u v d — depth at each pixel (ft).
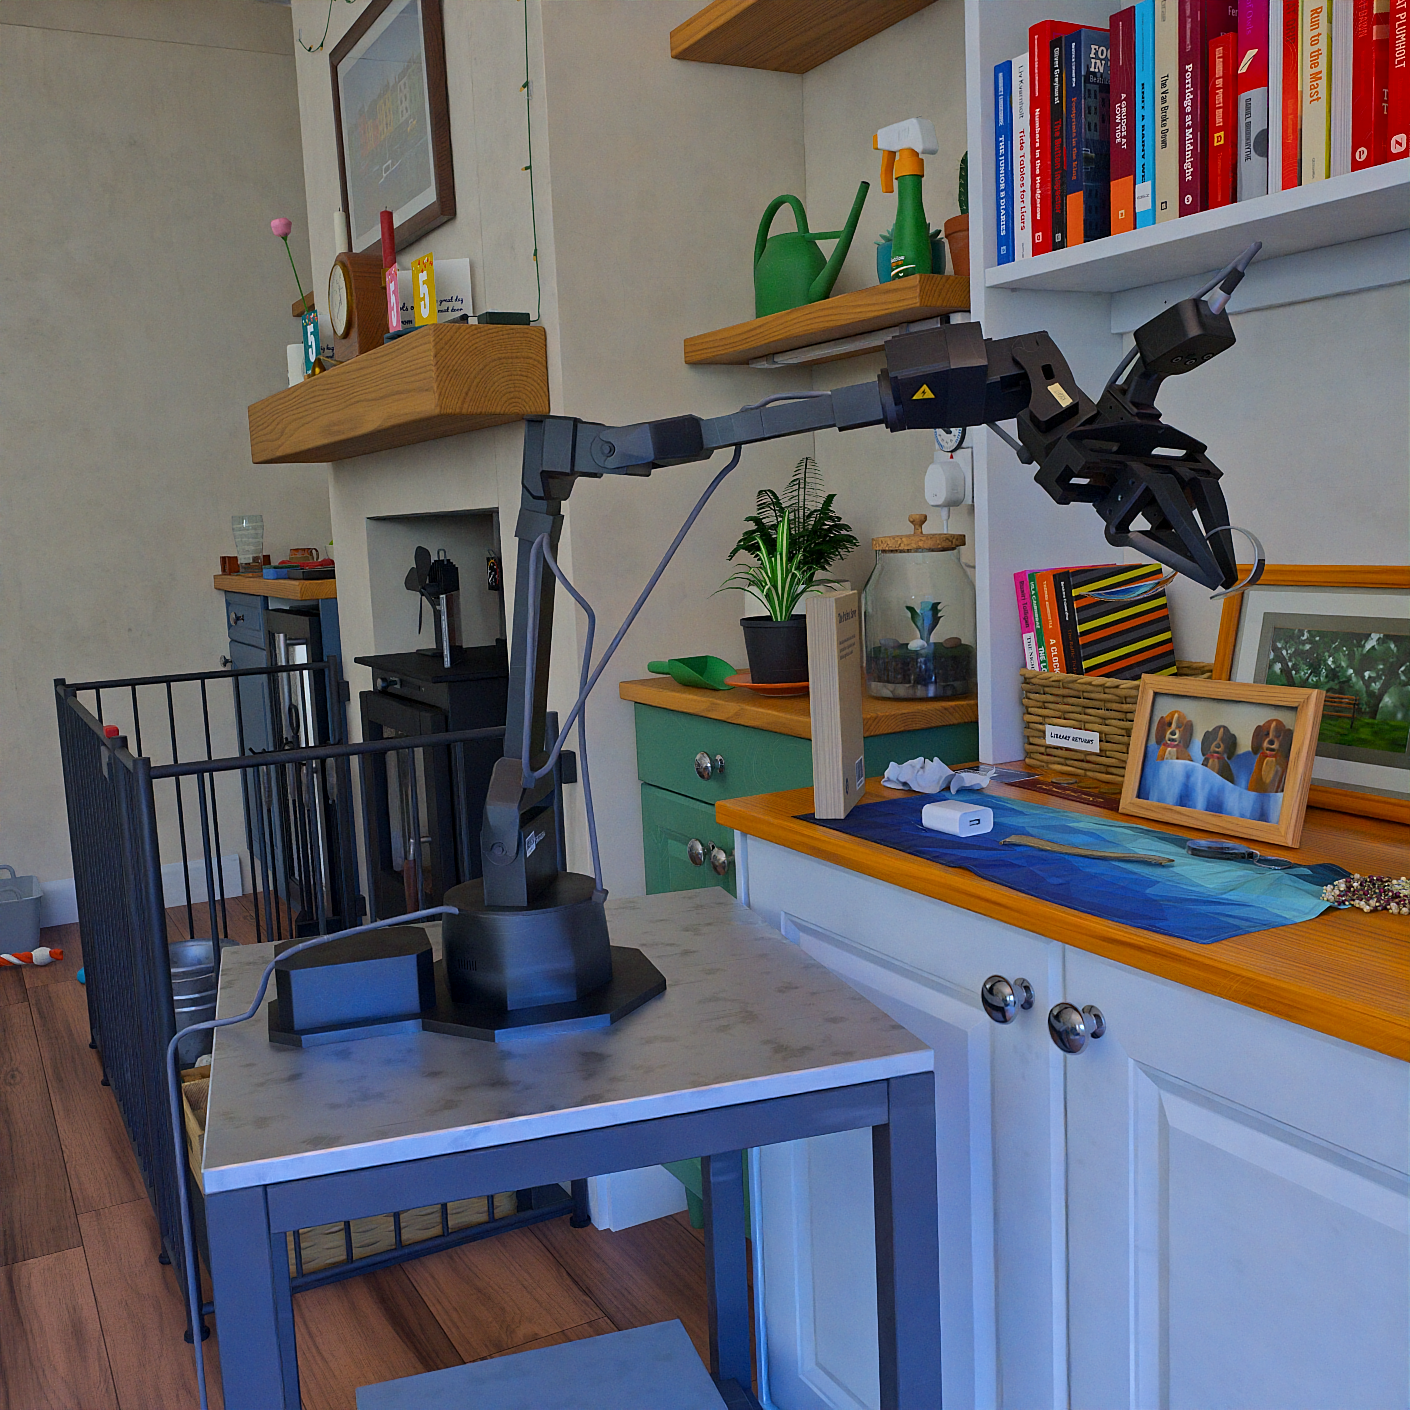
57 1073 9.074
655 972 3.697
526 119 6.312
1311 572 4.172
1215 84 3.929
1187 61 4.010
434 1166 2.865
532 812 3.679
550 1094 3.013
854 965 4.086
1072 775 4.739
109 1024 8.355
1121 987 3.114
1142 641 4.820
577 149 6.200
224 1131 2.899
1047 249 4.566
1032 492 4.966
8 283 11.998
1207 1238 2.969
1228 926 3.006
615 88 6.258
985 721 5.002
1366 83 3.525
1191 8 3.979
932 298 5.013
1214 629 4.865
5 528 12.161
